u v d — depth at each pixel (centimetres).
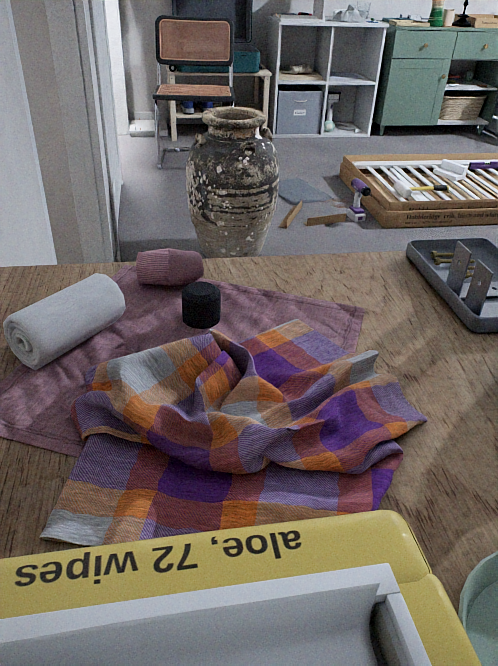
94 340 41.8
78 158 189.2
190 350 35.5
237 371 36.7
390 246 261.5
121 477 30.9
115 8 354.7
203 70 364.2
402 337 43.8
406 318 46.1
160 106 420.6
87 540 27.6
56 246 208.6
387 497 30.8
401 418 34.0
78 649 18.3
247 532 22.2
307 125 407.9
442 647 18.8
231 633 19.5
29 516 28.9
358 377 38.6
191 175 220.2
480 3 414.4
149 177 327.7
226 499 29.7
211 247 235.3
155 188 313.2
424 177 338.2
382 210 278.2
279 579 20.1
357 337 43.4
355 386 35.6
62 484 30.7
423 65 391.3
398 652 19.1
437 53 388.4
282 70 409.2
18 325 36.9
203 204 221.6
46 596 19.6
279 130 406.4
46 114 182.1
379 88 409.2
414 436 34.8
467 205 279.8
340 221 283.1
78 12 165.2
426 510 30.2
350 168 322.3
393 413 35.5
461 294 48.6
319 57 403.2
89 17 178.9
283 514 28.7
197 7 384.2
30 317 37.0
